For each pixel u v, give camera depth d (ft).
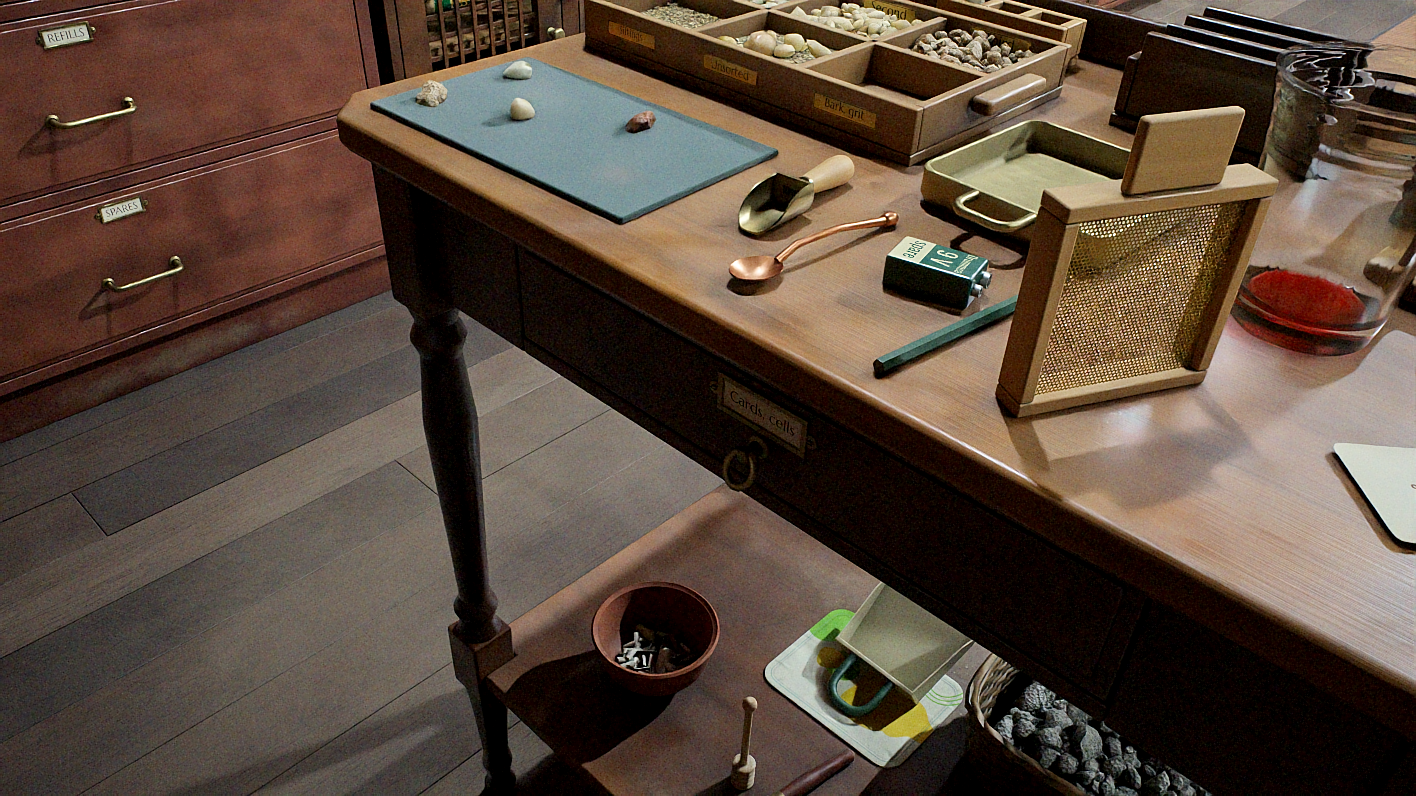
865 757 3.115
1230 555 1.256
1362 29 11.679
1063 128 2.134
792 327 1.631
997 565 1.598
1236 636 1.226
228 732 3.938
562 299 2.133
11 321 4.952
